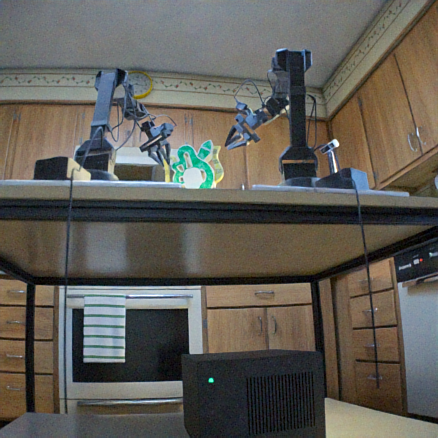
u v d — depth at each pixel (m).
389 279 1.774
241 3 2.200
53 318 1.936
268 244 1.123
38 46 2.420
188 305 2.066
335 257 1.390
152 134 1.411
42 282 1.578
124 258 1.238
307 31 2.443
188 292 2.086
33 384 1.465
